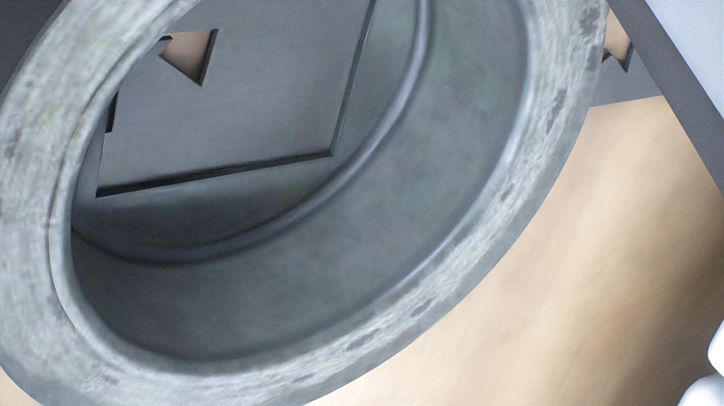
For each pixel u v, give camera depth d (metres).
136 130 0.129
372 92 0.143
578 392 0.221
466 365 0.195
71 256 0.113
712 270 0.221
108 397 0.126
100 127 0.125
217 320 0.138
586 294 0.202
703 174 0.199
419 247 0.143
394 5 0.137
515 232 0.147
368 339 0.144
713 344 0.201
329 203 0.148
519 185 0.142
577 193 0.183
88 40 0.099
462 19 0.136
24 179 0.104
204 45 0.130
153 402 0.130
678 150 0.191
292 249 0.146
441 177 0.143
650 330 0.222
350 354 0.144
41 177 0.105
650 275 0.209
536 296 0.194
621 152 0.183
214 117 0.134
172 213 0.138
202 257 0.143
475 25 0.134
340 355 0.143
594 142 0.177
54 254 0.110
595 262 0.197
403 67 0.144
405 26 0.140
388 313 0.143
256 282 0.143
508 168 0.139
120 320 0.126
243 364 0.135
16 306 0.112
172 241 0.141
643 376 0.231
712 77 0.050
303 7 0.132
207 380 0.133
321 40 0.136
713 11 0.052
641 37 0.056
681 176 0.196
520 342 0.200
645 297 0.213
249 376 0.136
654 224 0.200
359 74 0.141
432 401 0.196
